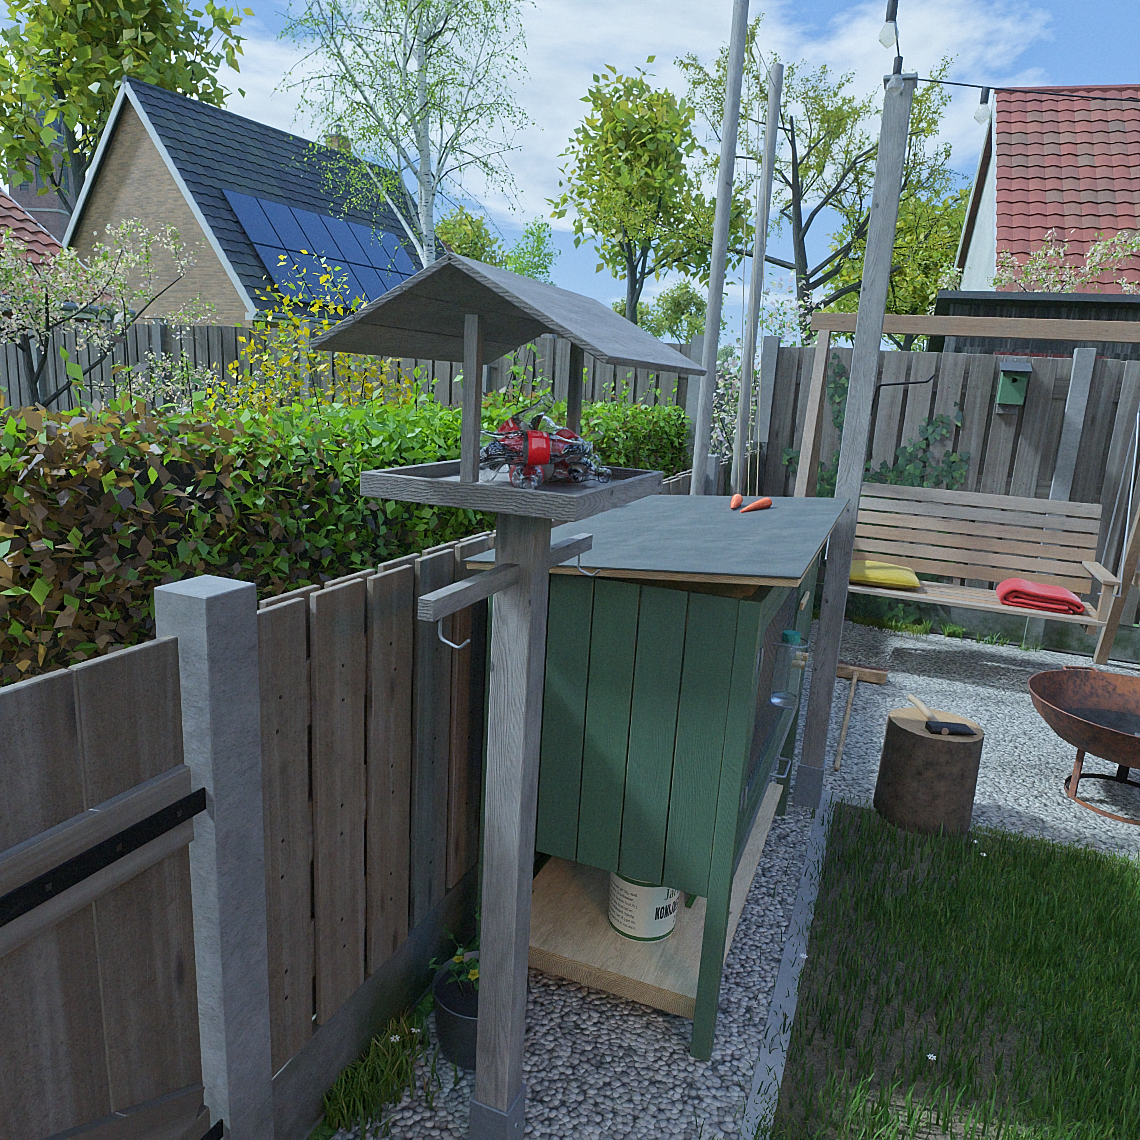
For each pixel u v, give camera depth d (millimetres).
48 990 1038
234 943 1294
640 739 1774
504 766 1410
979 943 2312
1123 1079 1844
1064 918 2464
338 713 1513
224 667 1196
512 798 1416
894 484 5402
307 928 1512
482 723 2124
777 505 2630
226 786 1232
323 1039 1622
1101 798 3247
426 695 1807
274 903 1414
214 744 1198
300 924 1491
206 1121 1317
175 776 1164
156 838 1146
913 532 4899
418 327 1225
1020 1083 1808
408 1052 1839
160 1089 1241
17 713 953
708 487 4184
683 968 1991
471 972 1744
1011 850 2832
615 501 1231
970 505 4802
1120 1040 1894
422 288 1080
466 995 1837
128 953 1151
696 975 1969
